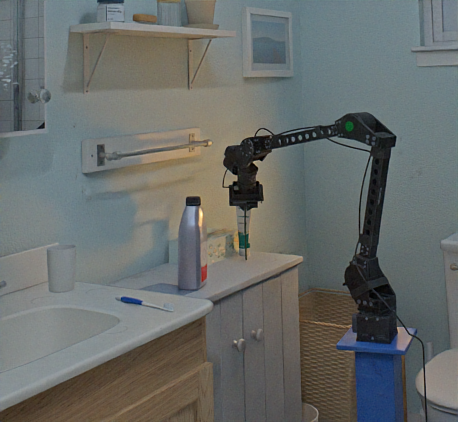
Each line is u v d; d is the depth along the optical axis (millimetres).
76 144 2113
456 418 2165
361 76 3104
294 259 2388
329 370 2647
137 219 2307
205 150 2623
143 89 2368
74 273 1880
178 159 2494
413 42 3001
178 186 2485
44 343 1713
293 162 3136
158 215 2391
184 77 2548
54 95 2056
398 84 3023
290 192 3100
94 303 1747
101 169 2159
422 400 2285
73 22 2133
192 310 1669
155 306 1692
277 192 3013
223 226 2686
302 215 3172
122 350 1456
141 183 2333
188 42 2573
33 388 1271
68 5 2120
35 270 1927
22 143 1954
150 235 2353
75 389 1400
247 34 2853
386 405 1940
